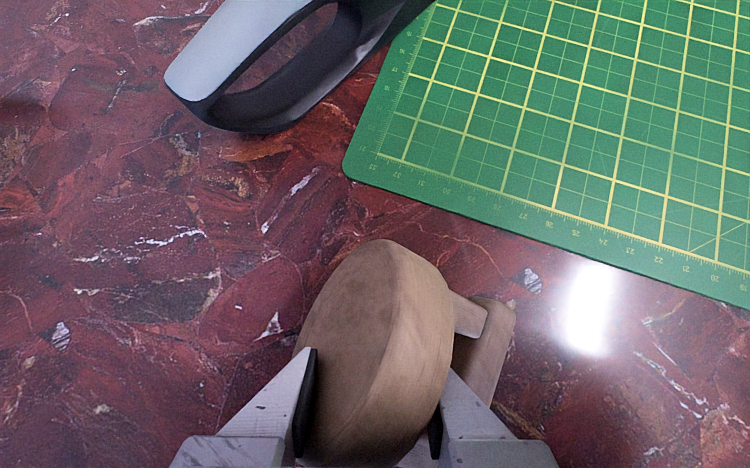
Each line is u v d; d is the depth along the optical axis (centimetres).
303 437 8.7
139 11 19.4
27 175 16.7
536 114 17.4
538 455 7.0
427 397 8.1
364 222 16.1
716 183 16.4
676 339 14.7
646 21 19.1
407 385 7.9
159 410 13.9
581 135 17.1
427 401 8.2
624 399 14.1
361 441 7.8
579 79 18.0
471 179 16.5
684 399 14.1
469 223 16.1
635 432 13.8
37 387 14.1
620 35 18.8
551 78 18.0
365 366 8.4
